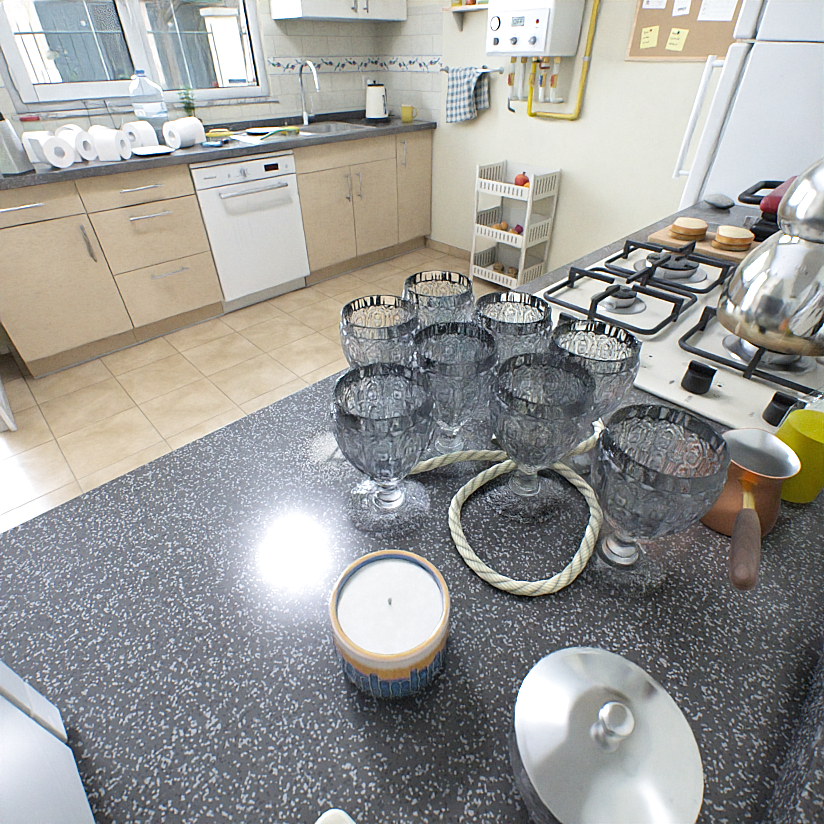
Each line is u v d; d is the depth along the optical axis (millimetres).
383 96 3127
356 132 2837
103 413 2092
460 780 306
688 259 955
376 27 3257
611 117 2433
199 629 388
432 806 296
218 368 2383
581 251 2876
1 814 190
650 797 241
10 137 1856
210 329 2721
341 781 306
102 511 489
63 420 2054
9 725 245
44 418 2069
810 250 592
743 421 589
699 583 418
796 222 589
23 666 365
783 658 366
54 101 2319
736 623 388
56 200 2026
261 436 583
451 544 454
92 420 2053
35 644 379
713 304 861
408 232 3547
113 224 2211
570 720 267
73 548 452
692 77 2121
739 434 468
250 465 543
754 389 644
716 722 331
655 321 808
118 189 2164
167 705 343
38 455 1875
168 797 300
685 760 257
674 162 2316
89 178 2072
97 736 327
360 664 306
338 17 2749
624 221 2612
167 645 377
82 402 2160
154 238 2359
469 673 359
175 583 422
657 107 2268
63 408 2124
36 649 375
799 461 430
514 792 301
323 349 2526
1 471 1804
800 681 352
